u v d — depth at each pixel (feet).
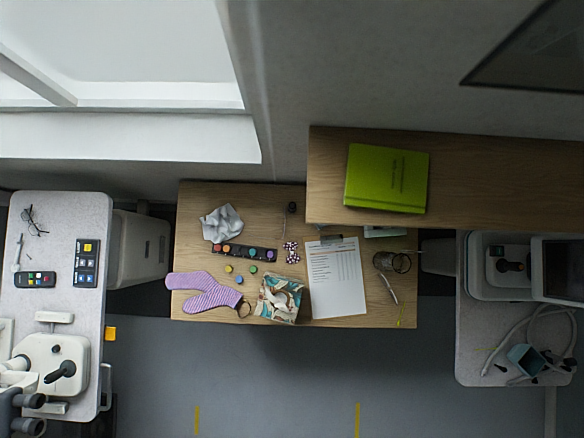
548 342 3.773
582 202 2.137
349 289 3.958
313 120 2.118
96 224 3.794
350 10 1.102
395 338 6.268
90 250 3.713
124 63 2.356
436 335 6.270
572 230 2.118
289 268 4.001
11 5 1.738
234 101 2.959
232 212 4.042
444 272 5.315
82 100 2.967
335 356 6.240
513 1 1.003
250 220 4.058
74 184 4.838
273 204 4.076
